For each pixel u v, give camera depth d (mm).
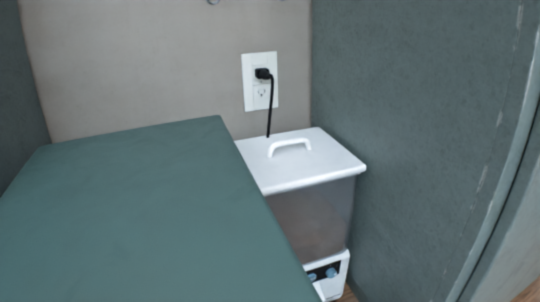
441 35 273
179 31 493
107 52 466
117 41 465
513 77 206
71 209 240
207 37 514
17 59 369
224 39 525
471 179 269
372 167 443
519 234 271
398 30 333
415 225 364
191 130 391
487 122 241
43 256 186
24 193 261
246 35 534
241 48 542
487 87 234
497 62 218
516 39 195
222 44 528
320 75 553
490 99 233
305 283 172
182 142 358
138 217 232
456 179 288
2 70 325
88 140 377
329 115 549
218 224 224
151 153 335
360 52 418
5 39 333
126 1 442
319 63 547
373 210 457
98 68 472
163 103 537
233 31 524
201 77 541
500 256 274
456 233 295
